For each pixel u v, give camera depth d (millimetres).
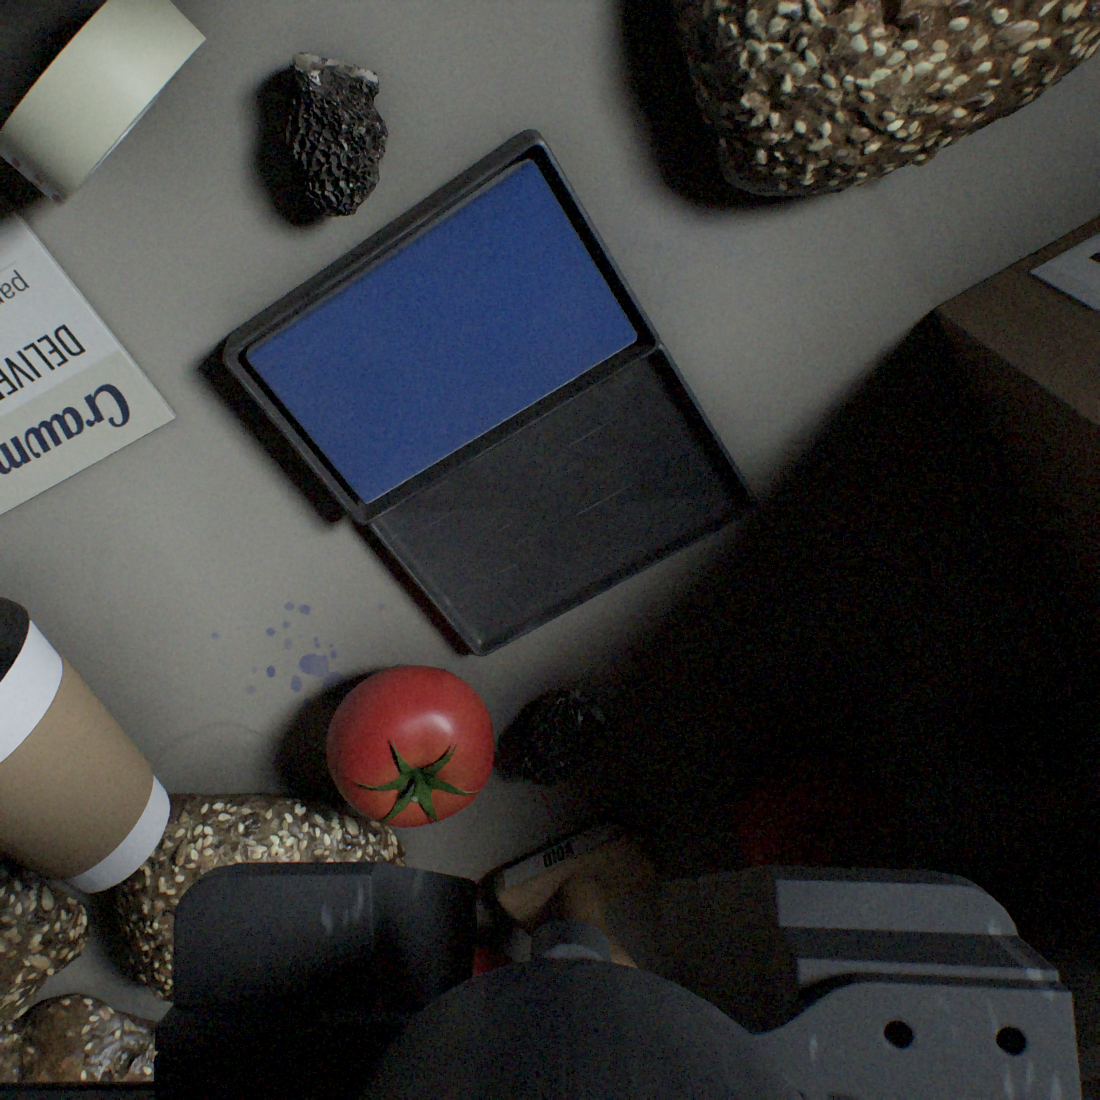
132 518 359
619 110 300
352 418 328
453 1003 125
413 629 385
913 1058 132
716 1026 120
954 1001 131
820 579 379
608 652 393
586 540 365
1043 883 447
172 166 304
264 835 402
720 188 311
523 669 396
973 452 356
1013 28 256
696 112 301
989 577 381
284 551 368
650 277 323
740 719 410
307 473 353
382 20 287
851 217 316
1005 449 345
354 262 302
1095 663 400
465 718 361
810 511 365
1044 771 397
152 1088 152
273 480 354
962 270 325
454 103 297
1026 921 440
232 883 156
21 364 328
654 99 299
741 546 372
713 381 341
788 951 141
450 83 295
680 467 352
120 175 304
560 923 135
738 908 166
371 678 372
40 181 260
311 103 280
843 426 350
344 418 328
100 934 458
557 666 396
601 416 342
